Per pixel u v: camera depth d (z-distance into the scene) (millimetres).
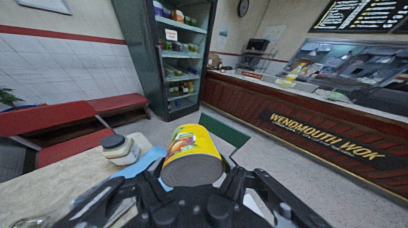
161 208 53
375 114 776
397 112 813
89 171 389
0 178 667
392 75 1780
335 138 1023
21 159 852
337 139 1017
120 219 296
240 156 1243
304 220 52
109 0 891
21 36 742
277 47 2513
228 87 1557
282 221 57
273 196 73
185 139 141
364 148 926
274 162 1227
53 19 780
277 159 1268
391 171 896
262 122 1477
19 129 550
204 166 118
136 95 1440
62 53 902
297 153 1388
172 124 1598
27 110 536
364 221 846
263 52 2604
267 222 52
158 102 1398
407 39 1535
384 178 947
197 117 1836
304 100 1050
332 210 885
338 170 1187
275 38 2452
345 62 6173
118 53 1146
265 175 91
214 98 1870
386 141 832
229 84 1517
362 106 911
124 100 1288
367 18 1618
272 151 1367
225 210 52
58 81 987
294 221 57
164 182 117
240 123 1809
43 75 909
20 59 793
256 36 2670
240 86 1431
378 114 785
